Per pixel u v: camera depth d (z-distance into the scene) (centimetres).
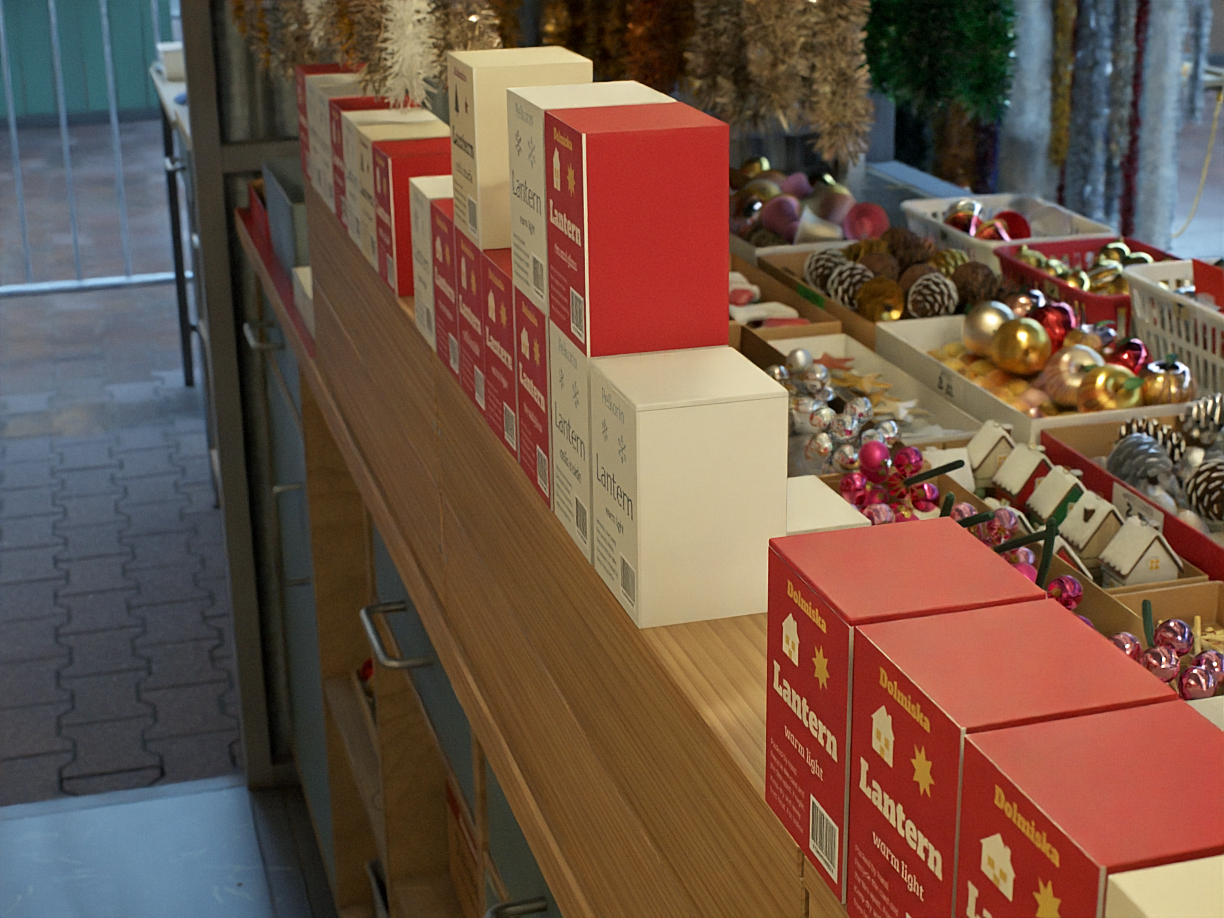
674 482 85.3
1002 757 52.8
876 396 181.5
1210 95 993.2
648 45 242.3
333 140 170.1
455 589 134.3
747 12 209.2
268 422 286.9
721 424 85.1
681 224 90.1
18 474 460.6
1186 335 184.6
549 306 97.5
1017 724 55.0
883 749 60.2
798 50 204.1
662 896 88.8
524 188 100.0
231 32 279.5
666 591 86.9
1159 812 49.8
